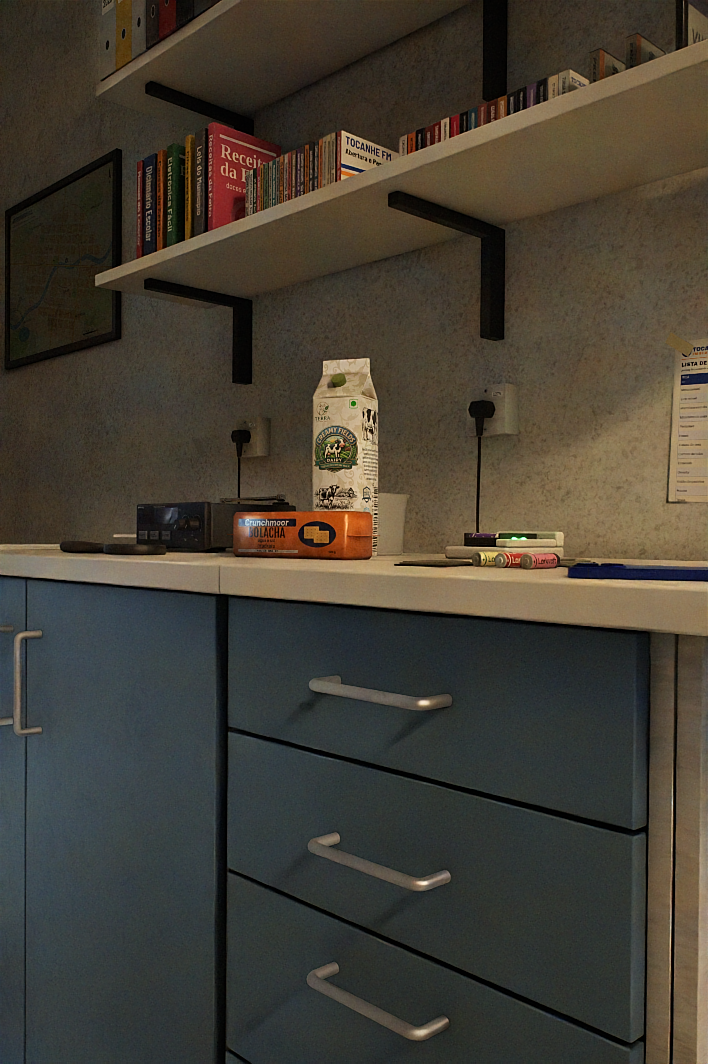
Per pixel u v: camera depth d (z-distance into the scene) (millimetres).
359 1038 840
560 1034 688
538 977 702
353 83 1708
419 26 1558
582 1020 675
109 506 2340
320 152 1489
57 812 1254
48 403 2575
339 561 1074
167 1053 1064
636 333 1304
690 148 1151
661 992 650
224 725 1005
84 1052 1203
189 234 1706
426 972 782
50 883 1269
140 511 1590
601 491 1344
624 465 1318
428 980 781
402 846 802
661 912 650
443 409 1556
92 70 2396
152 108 1867
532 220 1428
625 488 1317
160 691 1073
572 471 1379
